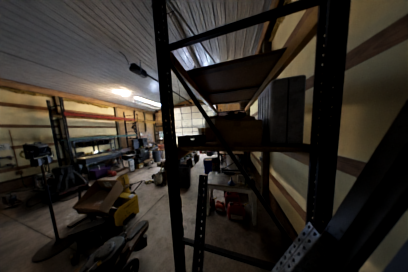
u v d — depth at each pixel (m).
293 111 0.642
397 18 0.528
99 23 2.517
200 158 6.612
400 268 0.320
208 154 7.088
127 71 4.384
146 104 8.182
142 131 9.117
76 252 1.616
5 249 1.708
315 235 0.539
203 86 1.556
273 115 0.678
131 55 3.664
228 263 1.399
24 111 3.921
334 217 0.501
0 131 3.506
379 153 0.425
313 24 0.574
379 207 0.394
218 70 1.118
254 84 1.569
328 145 0.565
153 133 10.405
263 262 0.724
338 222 0.480
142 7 2.029
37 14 2.235
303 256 0.501
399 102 0.527
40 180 3.171
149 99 7.176
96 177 4.186
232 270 1.328
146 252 1.572
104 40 3.019
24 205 2.801
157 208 2.465
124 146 7.554
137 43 3.048
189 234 1.813
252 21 0.576
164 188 3.318
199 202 0.884
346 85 0.765
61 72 3.745
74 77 4.084
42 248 1.677
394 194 0.372
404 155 0.374
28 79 3.731
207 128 1.113
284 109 0.655
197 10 1.957
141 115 9.047
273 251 1.510
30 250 1.675
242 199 2.639
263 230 1.823
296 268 0.515
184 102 9.330
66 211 2.505
